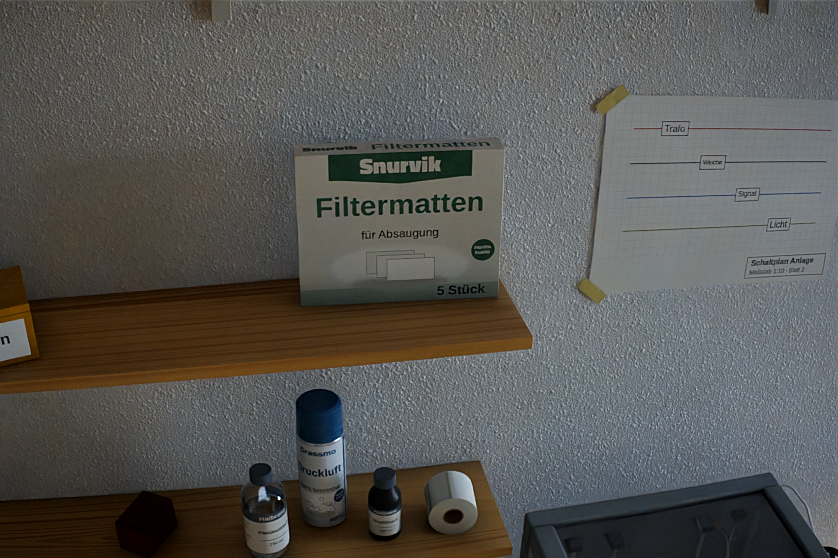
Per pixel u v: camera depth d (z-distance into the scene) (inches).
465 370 54.96
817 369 59.57
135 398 52.55
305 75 45.52
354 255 46.57
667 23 46.80
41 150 45.11
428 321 46.28
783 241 54.12
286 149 47.15
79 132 45.03
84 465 54.18
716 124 49.86
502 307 47.39
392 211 45.64
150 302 48.24
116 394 52.25
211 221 48.33
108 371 42.61
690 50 47.68
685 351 56.88
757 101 49.55
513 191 50.09
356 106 46.65
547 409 57.24
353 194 45.06
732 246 53.69
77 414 52.48
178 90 44.88
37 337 45.26
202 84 44.93
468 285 47.86
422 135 47.87
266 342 44.75
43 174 45.71
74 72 43.59
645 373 57.16
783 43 48.17
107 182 46.47
